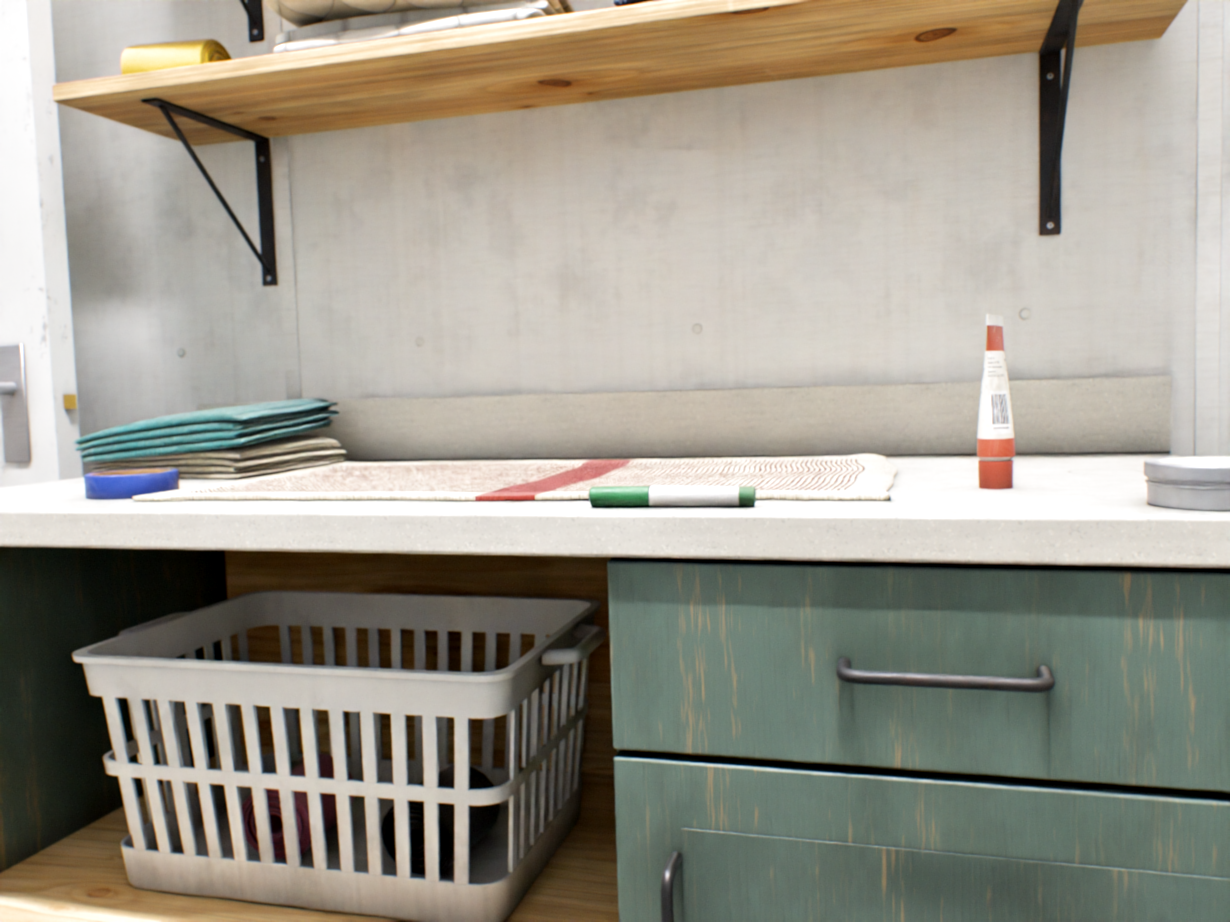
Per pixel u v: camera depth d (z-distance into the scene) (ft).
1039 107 4.038
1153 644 2.367
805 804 2.622
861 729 2.568
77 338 5.419
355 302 4.950
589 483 3.351
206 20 5.057
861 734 2.569
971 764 2.500
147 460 4.222
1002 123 4.093
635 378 4.593
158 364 5.290
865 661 2.552
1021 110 4.071
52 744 4.176
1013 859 2.486
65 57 5.303
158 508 3.123
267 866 3.581
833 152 4.282
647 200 4.516
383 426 4.887
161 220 5.218
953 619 2.486
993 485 2.924
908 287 4.241
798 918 2.645
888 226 4.244
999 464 2.914
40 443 4.592
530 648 4.800
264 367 5.118
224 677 3.499
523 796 3.527
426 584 4.925
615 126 4.530
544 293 4.681
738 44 3.824
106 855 4.054
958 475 3.357
